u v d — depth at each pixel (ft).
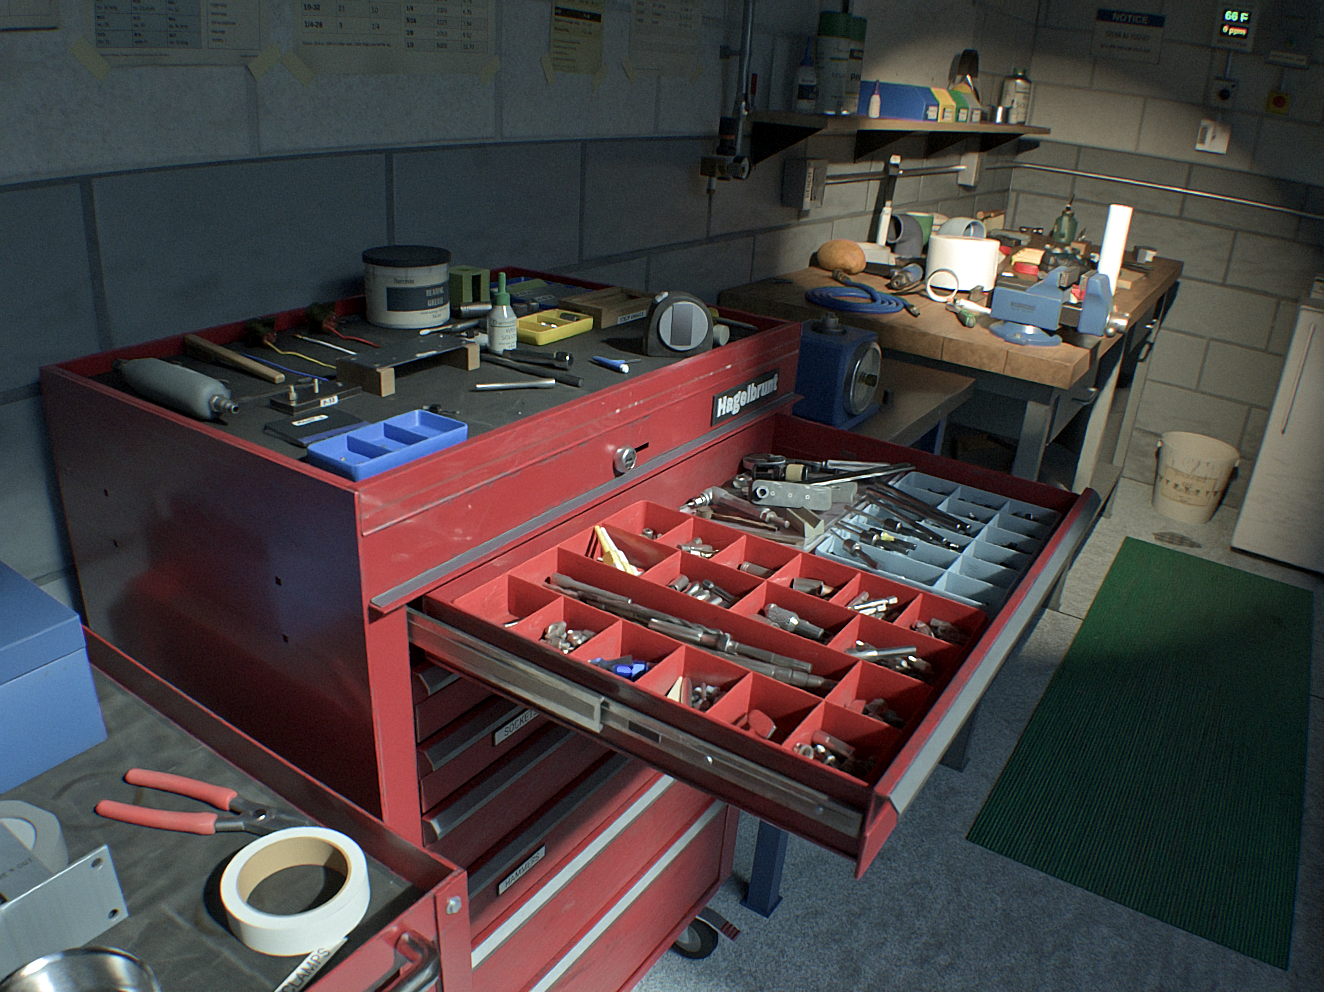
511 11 4.204
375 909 2.224
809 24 6.472
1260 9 9.581
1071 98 11.054
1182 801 6.520
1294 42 9.323
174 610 2.834
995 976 5.153
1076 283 7.586
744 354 3.507
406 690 2.481
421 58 3.872
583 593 2.657
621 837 3.842
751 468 3.650
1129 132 10.831
